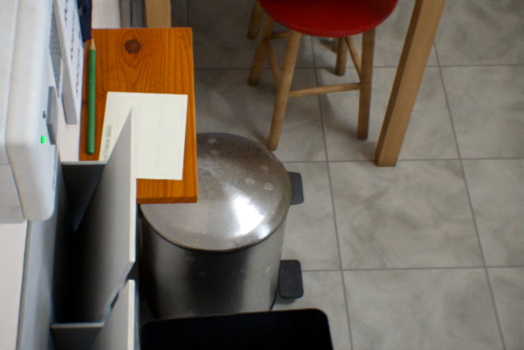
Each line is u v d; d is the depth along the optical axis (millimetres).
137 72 1149
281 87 2230
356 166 2387
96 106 1116
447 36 2652
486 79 2568
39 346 727
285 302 2163
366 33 2146
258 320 1872
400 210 2318
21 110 482
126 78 1143
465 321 2156
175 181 1061
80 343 813
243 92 2508
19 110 482
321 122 2462
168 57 1164
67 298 910
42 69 503
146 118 1109
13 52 505
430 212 2318
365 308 2163
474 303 2183
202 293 1911
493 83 2561
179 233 1769
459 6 2719
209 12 2667
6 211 520
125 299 717
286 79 2207
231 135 1905
